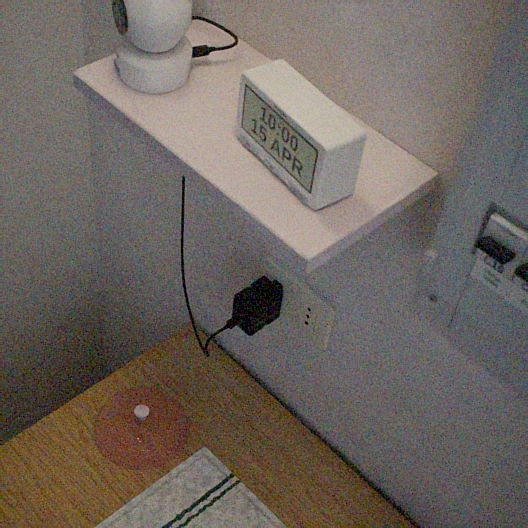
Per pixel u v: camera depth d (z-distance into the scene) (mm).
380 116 827
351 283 987
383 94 810
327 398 1146
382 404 1057
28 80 1141
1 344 1434
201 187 787
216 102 846
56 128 1228
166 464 1143
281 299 1066
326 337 1062
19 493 1100
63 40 1142
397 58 777
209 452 1155
